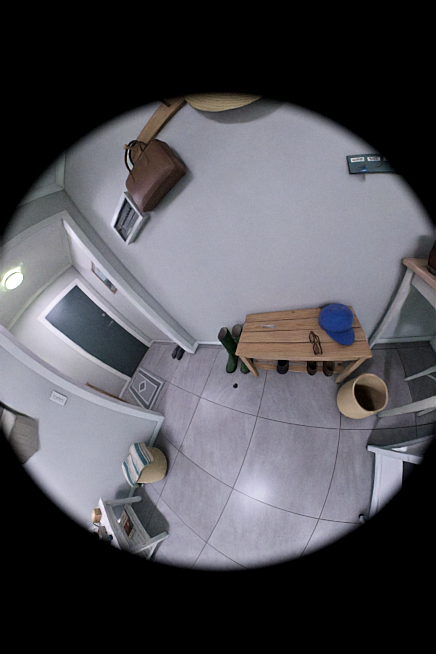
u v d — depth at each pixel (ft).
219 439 2.411
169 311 4.016
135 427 2.638
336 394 1.786
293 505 0.720
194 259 2.077
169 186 0.896
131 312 5.473
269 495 1.060
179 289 2.927
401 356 1.066
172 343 6.663
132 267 2.691
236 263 1.904
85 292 4.356
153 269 2.576
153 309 3.647
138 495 1.507
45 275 2.036
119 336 6.268
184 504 1.270
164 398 4.208
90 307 4.685
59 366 3.036
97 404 1.922
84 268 3.414
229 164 0.671
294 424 1.914
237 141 0.404
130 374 6.668
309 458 1.282
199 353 4.964
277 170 0.602
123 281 2.716
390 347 1.366
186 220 1.455
